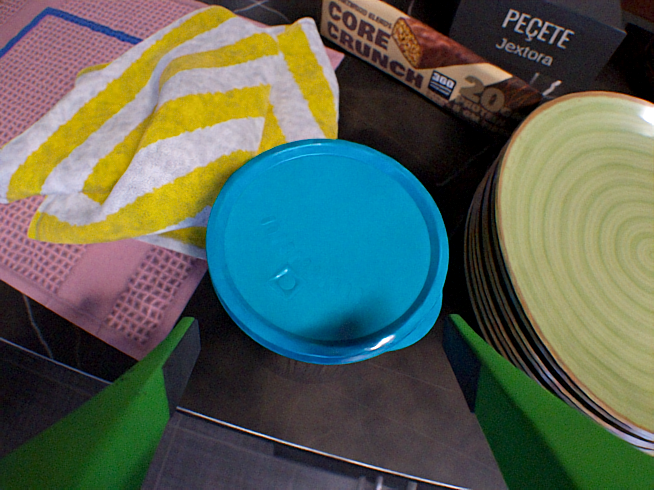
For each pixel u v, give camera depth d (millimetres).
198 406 259
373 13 338
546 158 284
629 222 279
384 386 276
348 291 200
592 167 294
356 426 265
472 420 272
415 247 213
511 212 254
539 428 88
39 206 289
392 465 257
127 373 111
